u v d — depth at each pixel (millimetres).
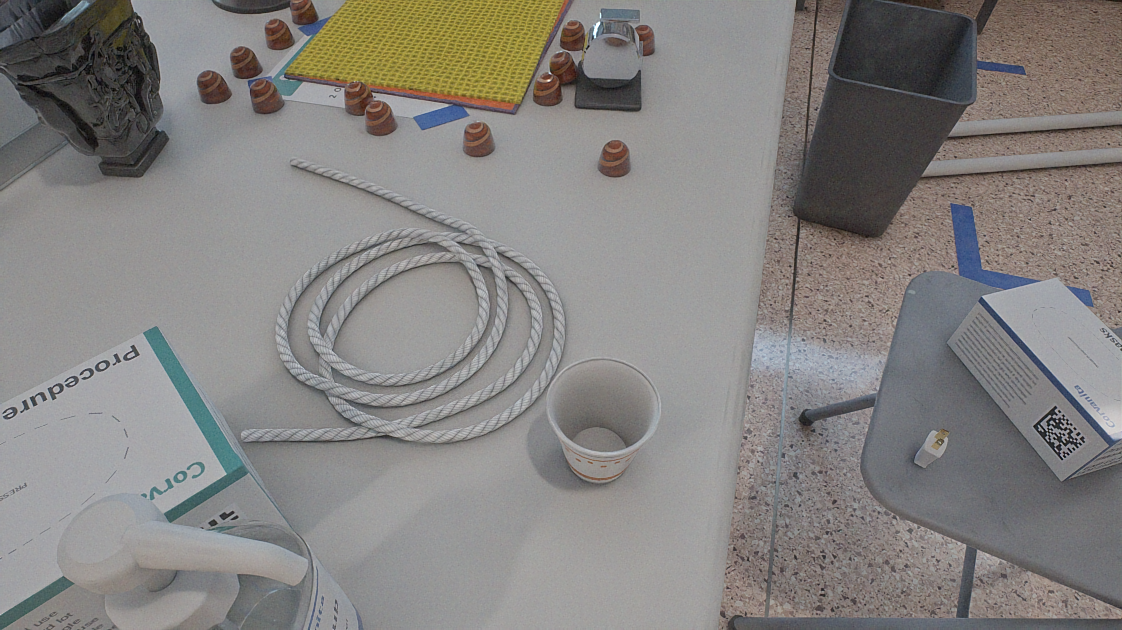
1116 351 681
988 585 1061
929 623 755
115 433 293
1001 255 1526
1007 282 1473
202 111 594
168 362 318
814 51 2088
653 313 449
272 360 423
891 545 1100
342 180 529
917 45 1527
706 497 367
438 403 404
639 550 348
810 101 1914
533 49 655
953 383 757
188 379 312
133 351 322
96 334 435
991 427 722
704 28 693
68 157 551
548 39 672
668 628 324
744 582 1061
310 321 430
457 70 629
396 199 512
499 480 372
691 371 420
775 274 1484
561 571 341
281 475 373
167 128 577
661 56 657
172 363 317
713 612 333
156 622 184
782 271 1490
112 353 321
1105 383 656
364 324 442
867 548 1097
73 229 497
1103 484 680
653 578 339
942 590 1055
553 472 376
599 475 355
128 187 528
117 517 169
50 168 542
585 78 621
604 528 355
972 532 648
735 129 582
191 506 279
